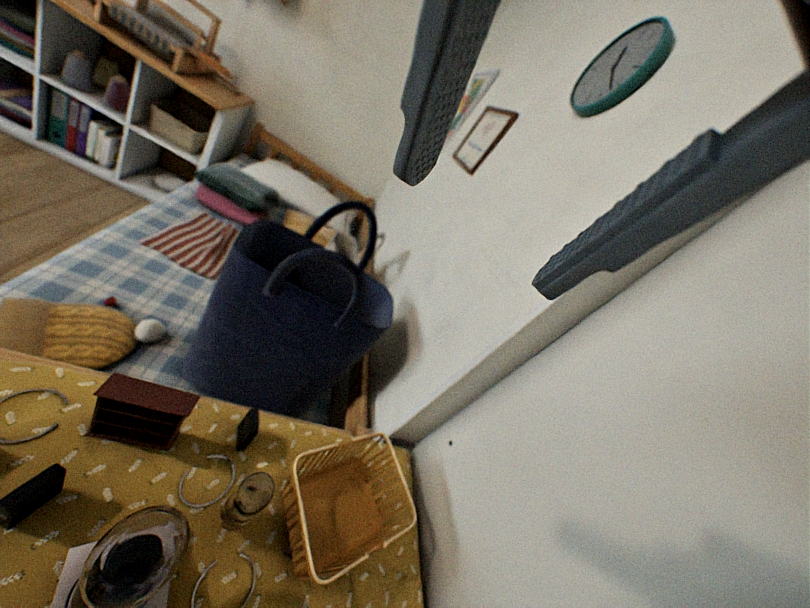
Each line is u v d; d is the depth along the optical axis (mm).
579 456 369
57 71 1436
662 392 331
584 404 391
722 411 287
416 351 817
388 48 1763
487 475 459
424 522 517
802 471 236
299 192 1747
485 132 1096
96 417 319
